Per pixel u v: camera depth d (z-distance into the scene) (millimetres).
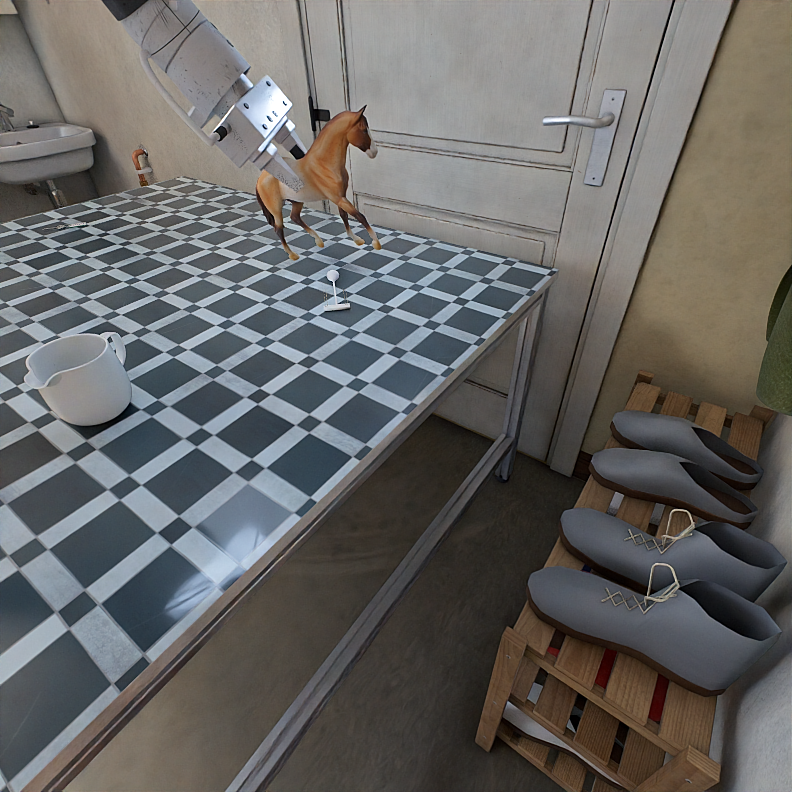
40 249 1278
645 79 925
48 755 411
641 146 985
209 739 1050
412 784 981
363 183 1447
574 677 678
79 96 2104
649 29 885
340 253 1220
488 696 852
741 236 969
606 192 1067
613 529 785
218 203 1556
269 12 1328
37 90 2169
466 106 1152
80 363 748
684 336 1136
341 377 810
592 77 974
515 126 1110
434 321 946
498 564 1349
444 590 1293
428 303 1004
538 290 1044
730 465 904
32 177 1967
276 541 563
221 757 1025
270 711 1086
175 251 1253
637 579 754
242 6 1369
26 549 566
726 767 623
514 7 992
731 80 859
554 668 698
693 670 632
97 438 709
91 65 1933
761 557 668
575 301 1248
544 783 978
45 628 493
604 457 936
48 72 2145
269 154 522
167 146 1926
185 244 1289
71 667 464
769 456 1025
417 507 1508
